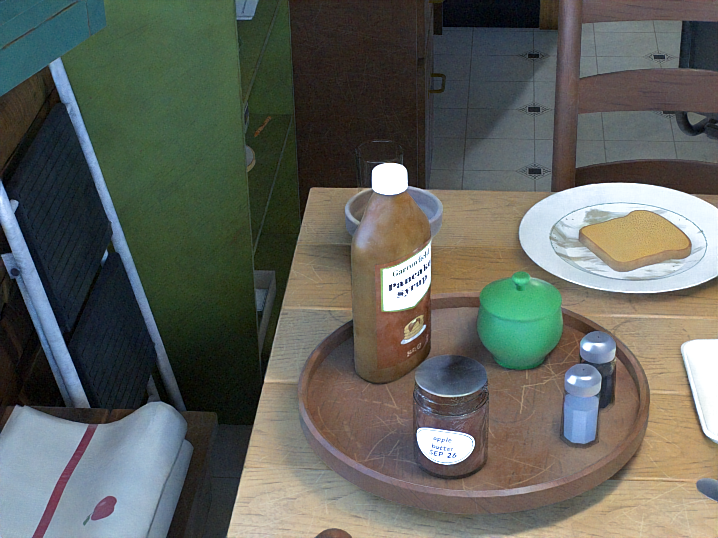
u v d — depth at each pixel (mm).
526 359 1679
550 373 1693
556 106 2326
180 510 2039
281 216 3381
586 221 2024
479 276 1932
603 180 2385
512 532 1532
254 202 2939
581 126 3959
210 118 2621
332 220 2059
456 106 4075
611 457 1540
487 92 4141
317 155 3359
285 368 1777
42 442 2078
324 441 1572
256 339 2841
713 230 1973
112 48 2571
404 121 3300
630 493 1577
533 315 1654
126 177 2692
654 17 2281
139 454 1995
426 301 1677
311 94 3287
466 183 3721
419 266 1642
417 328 1677
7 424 2084
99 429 2111
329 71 3257
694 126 3500
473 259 1967
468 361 1539
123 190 2706
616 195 2055
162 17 2536
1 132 2356
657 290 1851
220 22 2532
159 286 2800
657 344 1798
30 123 2484
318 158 3362
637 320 1841
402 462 1570
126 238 2755
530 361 1686
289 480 1608
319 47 3231
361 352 1669
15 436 2069
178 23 2539
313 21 3203
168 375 2749
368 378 1680
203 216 2719
